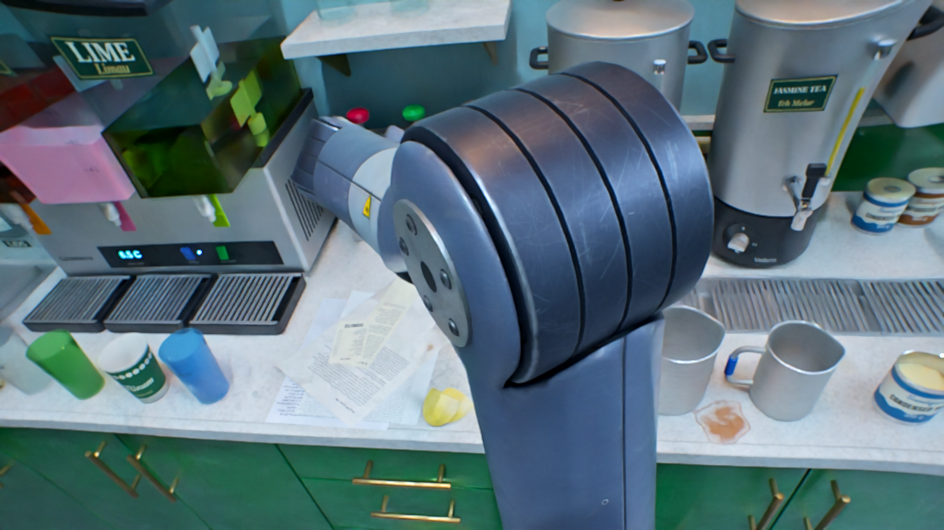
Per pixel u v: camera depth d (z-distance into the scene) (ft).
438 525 3.733
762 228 3.122
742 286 3.297
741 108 2.773
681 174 0.563
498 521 3.569
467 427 2.854
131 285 3.877
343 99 3.874
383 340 3.331
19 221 3.396
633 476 0.828
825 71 2.453
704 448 2.617
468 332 0.611
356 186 1.126
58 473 3.995
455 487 3.308
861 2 2.326
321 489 3.555
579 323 0.577
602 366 0.653
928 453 2.459
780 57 2.485
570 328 0.574
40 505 4.550
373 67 3.679
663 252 0.580
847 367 2.817
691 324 2.712
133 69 2.455
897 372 2.461
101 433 3.410
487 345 0.605
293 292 3.591
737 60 2.681
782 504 2.981
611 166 0.541
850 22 2.323
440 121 0.569
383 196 0.933
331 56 3.400
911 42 2.805
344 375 3.183
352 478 3.386
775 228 3.100
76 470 3.907
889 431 2.548
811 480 2.773
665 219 0.566
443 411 2.808
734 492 2.945
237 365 3.348
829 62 2.426
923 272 3.199
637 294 0.597
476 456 3.009
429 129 0.563
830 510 2.738
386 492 3.468
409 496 3.468
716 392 2.818
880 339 2.910
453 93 3.746
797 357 2.713
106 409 3.234
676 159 0.561
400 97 3.814
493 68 3.587
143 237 3.697
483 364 0.656
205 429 3.050
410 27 2.964
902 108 2.775
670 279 0.618
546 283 0.531
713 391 2.825
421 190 0.569
